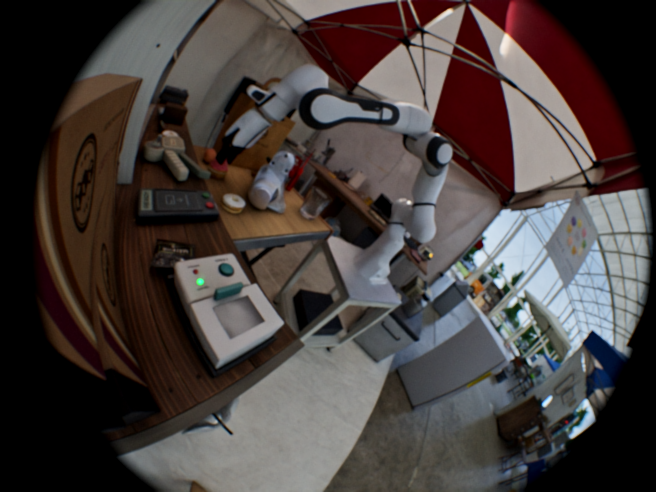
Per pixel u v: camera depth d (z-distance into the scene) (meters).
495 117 1.116
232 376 0.133
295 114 2.213
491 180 1.728
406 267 2.361
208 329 0.113
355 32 1.118
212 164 0.389
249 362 0.160
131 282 0.107
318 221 0.673
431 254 1.951
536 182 1.011
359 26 0.769
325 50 1.481
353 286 0.690
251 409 0.505
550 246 0.461
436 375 0.995
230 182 0.462
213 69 0.961
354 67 1.885
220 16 0.443
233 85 1.233
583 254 0.321
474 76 0.932
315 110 0.301
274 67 1.373
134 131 0.115
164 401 0.059
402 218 0.734
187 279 0.134
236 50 0.938
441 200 2.077
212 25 0.490
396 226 0.761
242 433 0.377
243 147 0.407
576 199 0.333
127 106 0.051
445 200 2.050
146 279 0.127
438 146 0.440
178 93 0.474
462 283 2.876
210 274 0.159
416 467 0.454
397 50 1.303
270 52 1.174
